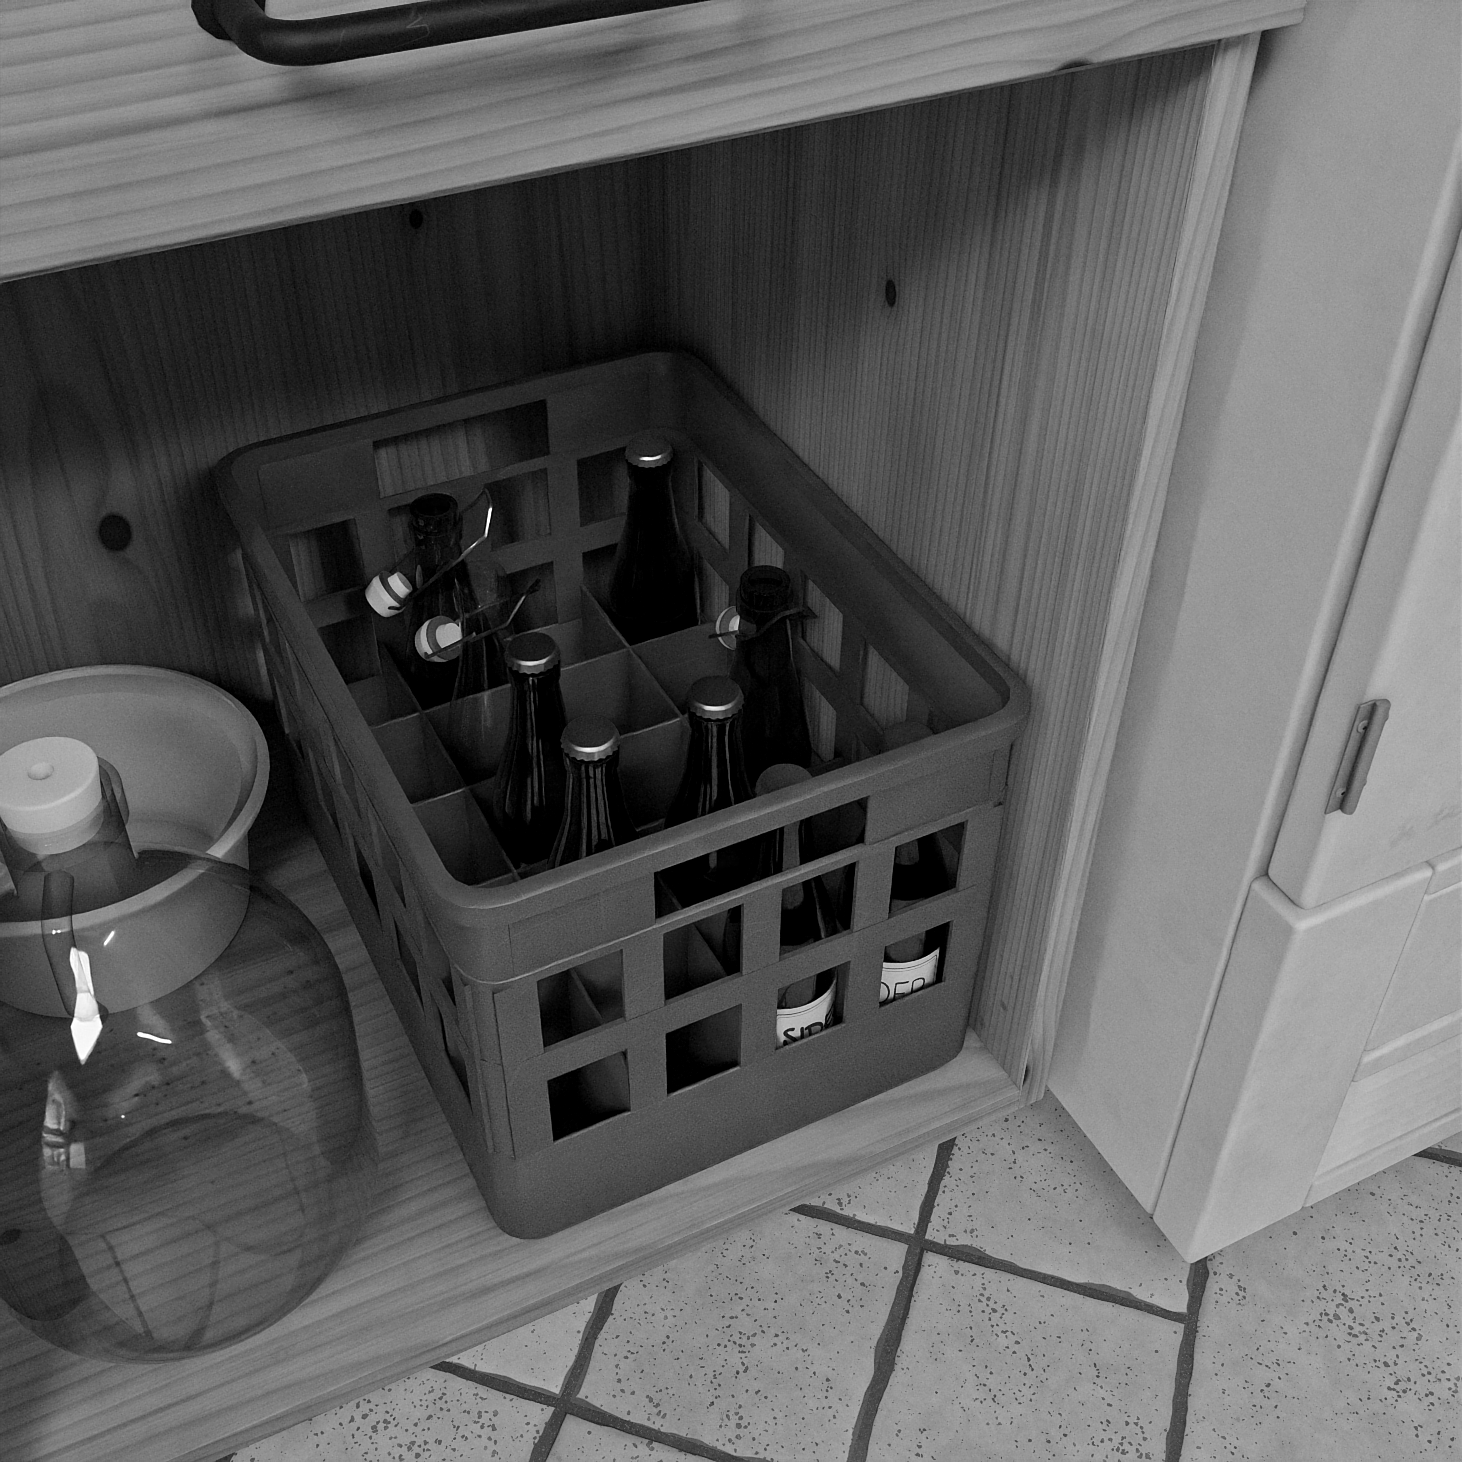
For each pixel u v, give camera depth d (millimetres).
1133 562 739
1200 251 647
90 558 1072
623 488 1229
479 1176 896
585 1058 816
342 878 1039
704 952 907
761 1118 920
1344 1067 890
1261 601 732
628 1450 898
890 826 818
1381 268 617
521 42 460
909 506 891
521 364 1130
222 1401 835
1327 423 665
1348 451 659
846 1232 996
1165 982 890
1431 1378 930
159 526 1081
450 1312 871
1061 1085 1029
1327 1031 854
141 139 431
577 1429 906
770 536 1024
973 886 880
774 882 802
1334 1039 863
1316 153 629
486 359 1115
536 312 1112
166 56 422
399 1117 961
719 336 1046
